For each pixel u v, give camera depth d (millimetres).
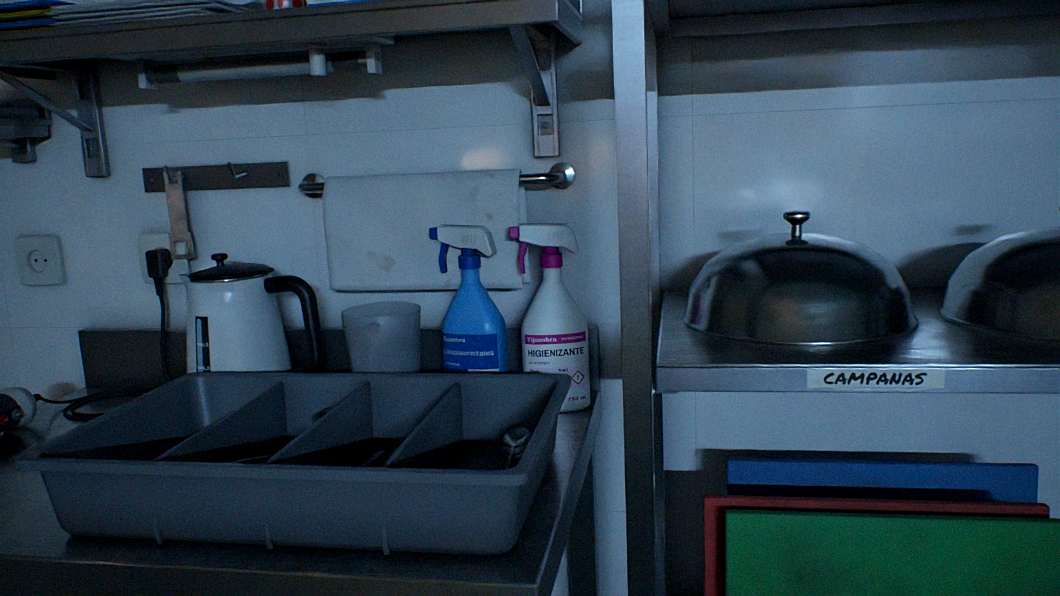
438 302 1341
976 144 1160
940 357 838
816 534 984
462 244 1200
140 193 1396
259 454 1043
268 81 1321
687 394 1299
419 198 1226
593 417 1198
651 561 905
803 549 988
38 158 1417
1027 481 1092
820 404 1266
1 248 1463
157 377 1428
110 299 1444
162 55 1148
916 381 823
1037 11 1108
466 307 1205
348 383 1096
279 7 1114
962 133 1161
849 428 1265
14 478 1044
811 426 1274
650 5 885
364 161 1318
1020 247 939
